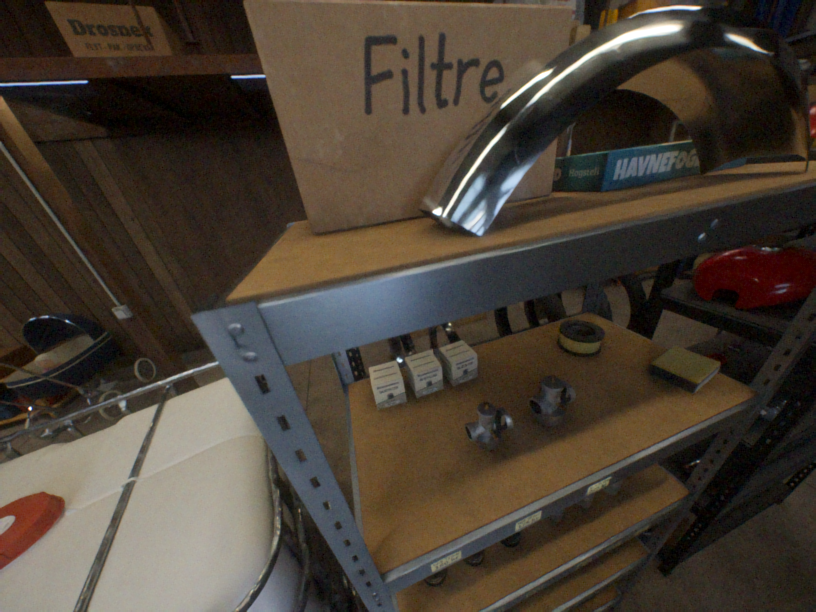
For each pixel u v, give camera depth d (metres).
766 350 1.194
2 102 1.459
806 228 1.154
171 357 2.229
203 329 0.153
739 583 1.198
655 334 2.842
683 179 0.416
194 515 0.655
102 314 2.909
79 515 0.689
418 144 0.329
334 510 0.261
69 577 0.571
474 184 0.219
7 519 0.655
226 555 0.580
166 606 0.515
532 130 0.210
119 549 0.608
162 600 0.522
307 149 0.296
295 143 0.291
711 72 0.324
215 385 1.113
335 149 0.304
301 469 0.223
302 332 0.174
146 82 1.730
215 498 0.688
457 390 0.667
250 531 0.630
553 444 0.512
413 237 0.260
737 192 0.273
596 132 3.822
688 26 0.215
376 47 0.278
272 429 0.197
